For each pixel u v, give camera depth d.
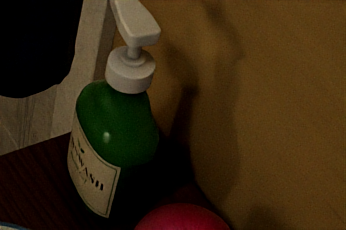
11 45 0.077
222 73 0.542
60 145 0.600
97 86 0.517
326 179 0.481
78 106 0.530
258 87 0.512
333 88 0.452
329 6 0.435
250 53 0.509
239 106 0.537
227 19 0.519
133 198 0.541
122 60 0.483
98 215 0.551
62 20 0.078
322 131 0.471
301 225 0.516
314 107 0.471
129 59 0.483
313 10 0.447
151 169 0.528
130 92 0.488
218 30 0.531
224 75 0.541
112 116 0.500
